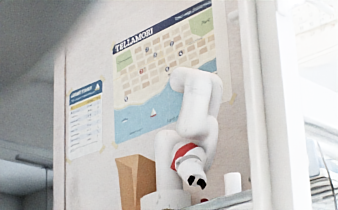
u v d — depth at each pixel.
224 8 3.021
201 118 2.532
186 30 3.138
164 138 2.627
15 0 0.253
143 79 3.248
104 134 3.343
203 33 3.069
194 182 2.473
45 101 5.918
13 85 0.314
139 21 3.349
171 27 3.202
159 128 3.122
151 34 3.276
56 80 3.643
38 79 5.918
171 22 3.208
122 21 3.427
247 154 2.788
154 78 3.204
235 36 2.952
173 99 3.103
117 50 3.404
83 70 3.539
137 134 3.201
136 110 3.237
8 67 0.298
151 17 3.302
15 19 0.264
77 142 3.453
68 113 3.545
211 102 2.666
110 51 3.437
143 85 3.240
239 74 2.897
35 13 0.261
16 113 5.708
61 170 3.472
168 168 2.593
